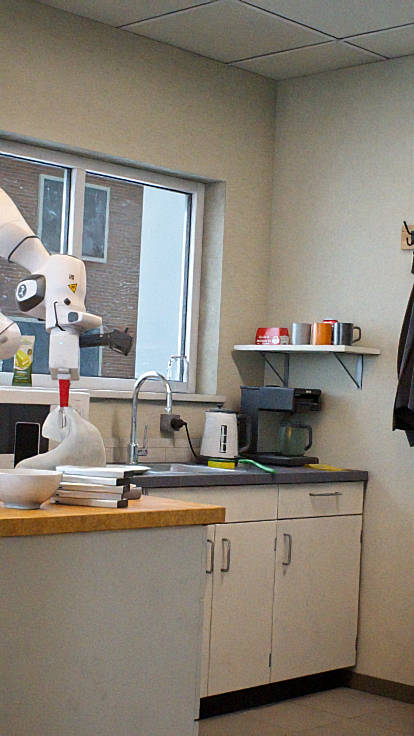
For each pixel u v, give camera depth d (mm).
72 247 4731
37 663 2219
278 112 5377
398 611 4800
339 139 5126
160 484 4078
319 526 4723
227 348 5190
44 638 2230
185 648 2495
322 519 4736
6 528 2140
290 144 5319
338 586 4816
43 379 4639
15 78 4365
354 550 4887
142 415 4842
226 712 4463
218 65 5120
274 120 5382
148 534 2414
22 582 2192
